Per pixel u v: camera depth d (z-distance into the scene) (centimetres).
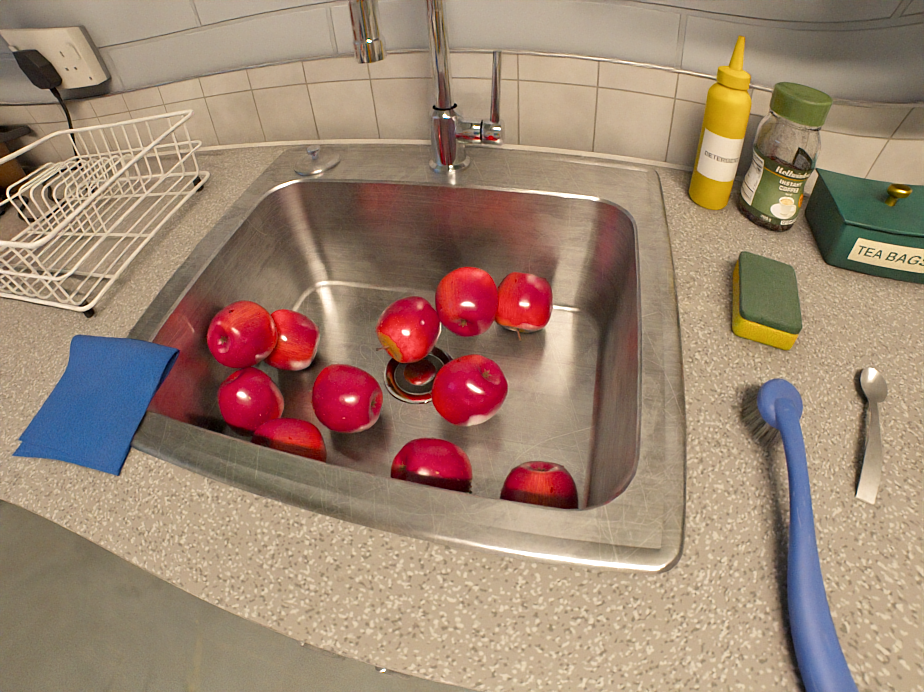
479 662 25.0
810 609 22.4
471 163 61.7
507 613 27.0
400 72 59.6
